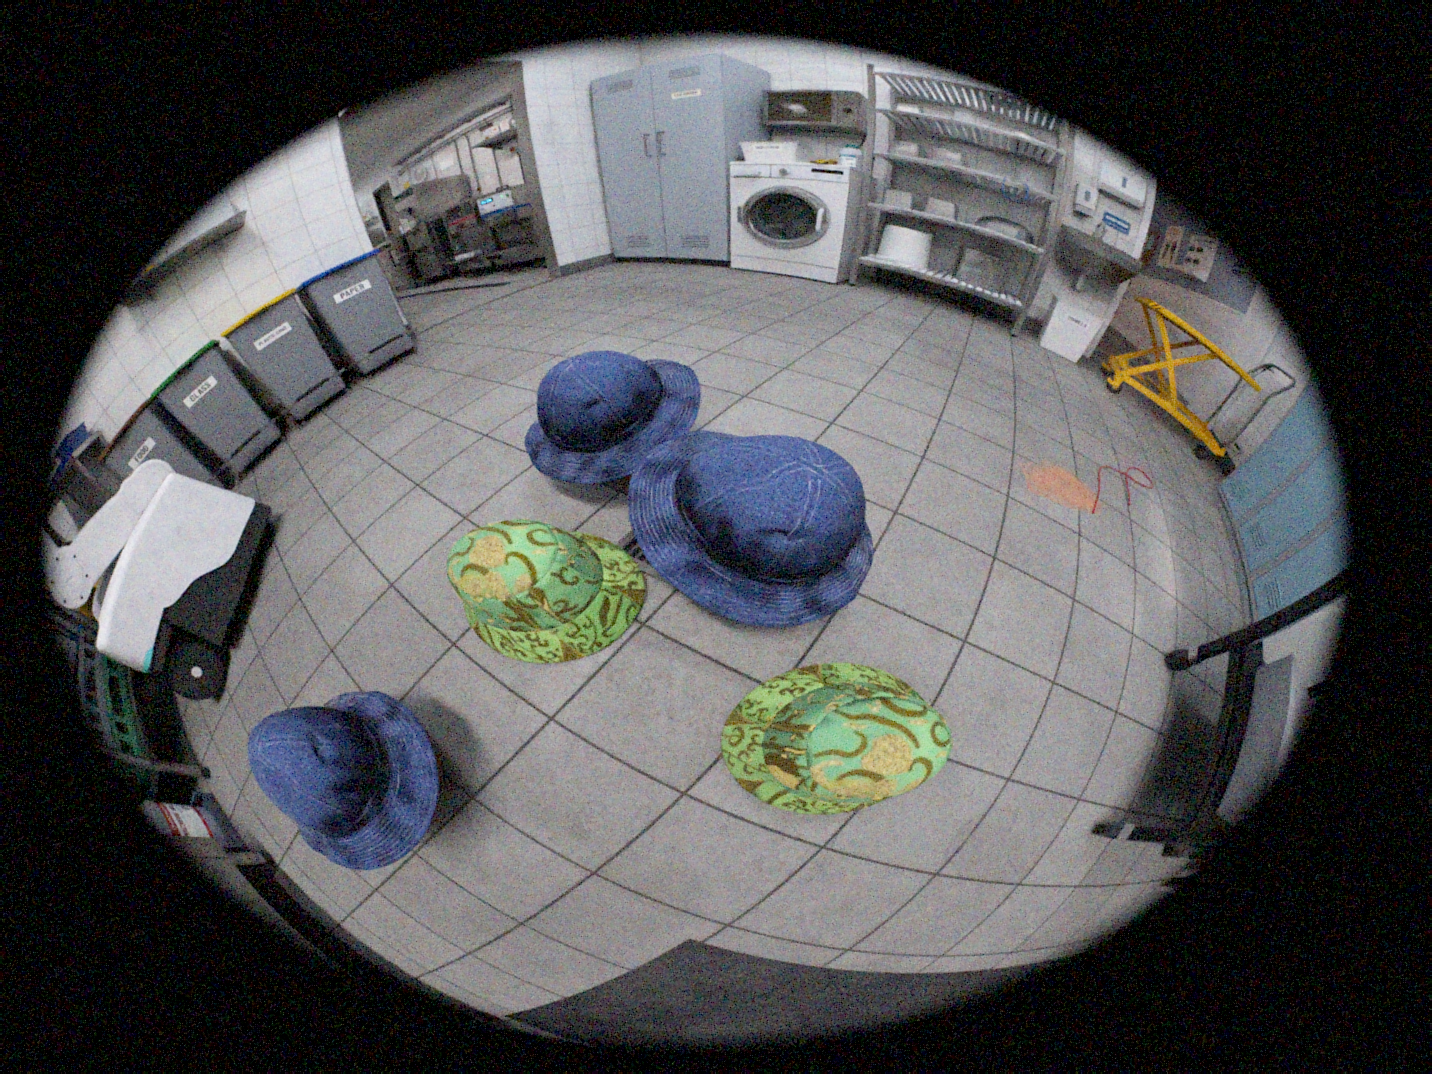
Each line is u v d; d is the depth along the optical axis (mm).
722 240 1500
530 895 265
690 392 553
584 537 556
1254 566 360
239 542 507
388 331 1028
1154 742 291
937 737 273
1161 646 406
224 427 652
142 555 226
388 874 239
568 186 1183
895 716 292
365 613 529
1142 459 738
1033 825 275
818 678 431
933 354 1000
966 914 185
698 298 1287
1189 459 776
